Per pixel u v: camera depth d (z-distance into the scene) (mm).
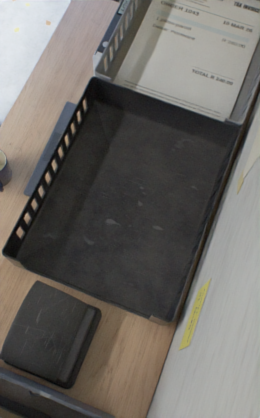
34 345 612
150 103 768
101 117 808
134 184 765
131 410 649
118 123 805
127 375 665
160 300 699
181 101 822
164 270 716
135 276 711
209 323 424
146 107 781
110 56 859
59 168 765
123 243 729
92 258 718
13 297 697
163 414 502
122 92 770
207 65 851
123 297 699
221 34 876
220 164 783
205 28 880
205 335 422
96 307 682
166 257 723
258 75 793
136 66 845
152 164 779
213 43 868
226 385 284
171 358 617
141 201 755
